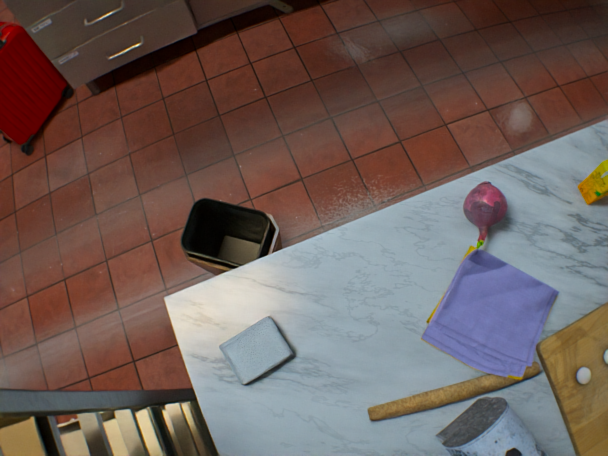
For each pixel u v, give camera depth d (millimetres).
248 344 682
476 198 681
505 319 682
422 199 757
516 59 1826
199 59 1917
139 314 1598
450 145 1716
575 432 610
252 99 1831
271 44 1912
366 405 668
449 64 1831
